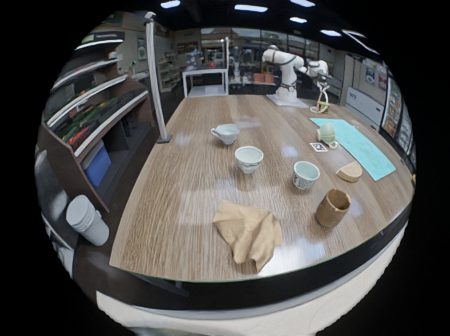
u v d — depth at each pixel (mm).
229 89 4786
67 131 1116
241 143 643
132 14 1772
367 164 520
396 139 1739
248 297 747
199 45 6370
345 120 937
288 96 1082
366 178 458
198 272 271
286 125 787
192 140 670
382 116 2104
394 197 351
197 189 453
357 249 856
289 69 941
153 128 2613
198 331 100
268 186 457
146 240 321
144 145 2166
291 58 883
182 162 553
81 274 619
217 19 5434
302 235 326
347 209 272
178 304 691
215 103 1077
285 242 318
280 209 391
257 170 513
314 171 437
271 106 1031
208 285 821
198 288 801
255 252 251
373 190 405
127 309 105
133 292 695
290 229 343
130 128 2132
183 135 709
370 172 478
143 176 497
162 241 323
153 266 272
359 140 694
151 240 322
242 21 5558
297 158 561
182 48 6362
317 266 850
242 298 743
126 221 357
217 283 834
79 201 863
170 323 105
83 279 587
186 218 377
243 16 5341
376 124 2400
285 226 351
